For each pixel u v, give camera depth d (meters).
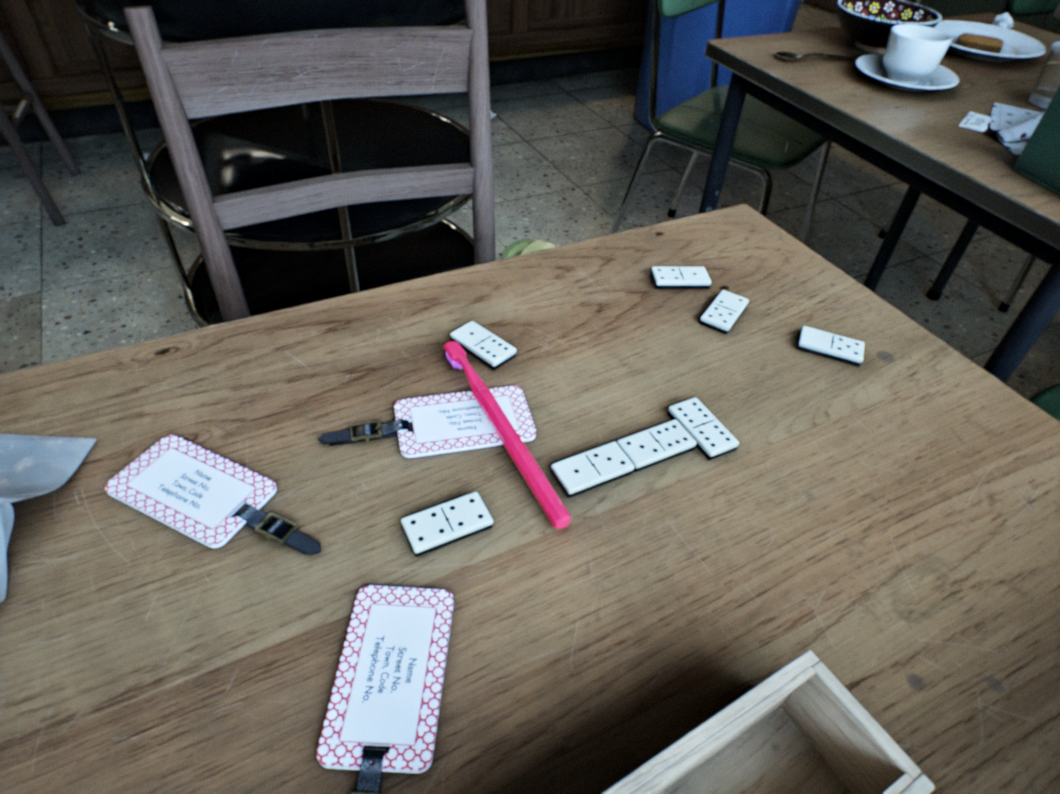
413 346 0.511
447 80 0.820
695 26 2.341
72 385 0.461
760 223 0.677
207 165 1.379
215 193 1.298
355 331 0.520
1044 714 0.334
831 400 0.492
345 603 0.356
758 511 0.415
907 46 0.954
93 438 0.428
